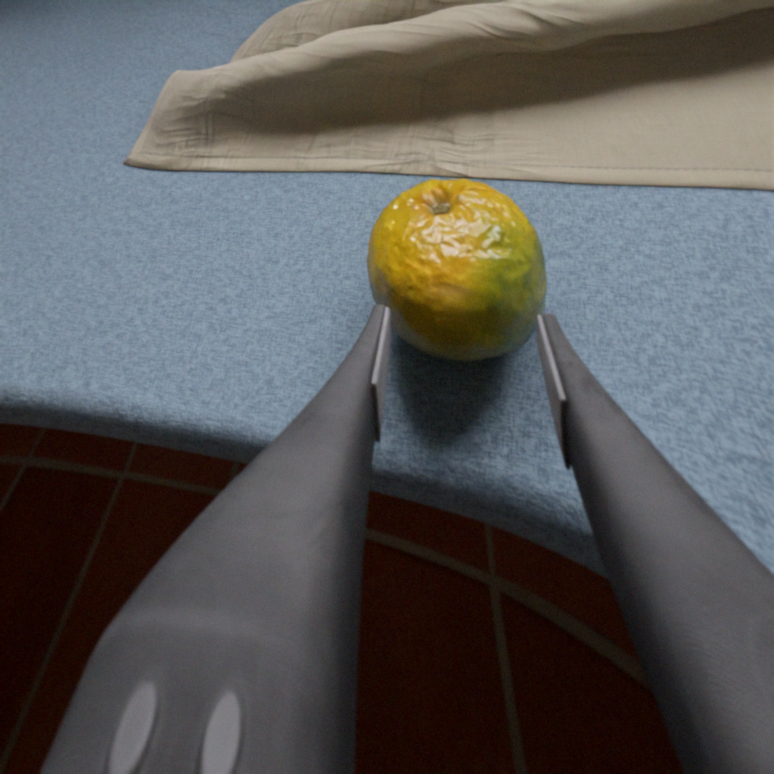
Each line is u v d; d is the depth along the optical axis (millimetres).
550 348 134
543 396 184
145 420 212
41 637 920
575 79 277
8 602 957
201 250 258
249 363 216
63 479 1029
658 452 105
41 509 1011
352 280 230
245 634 82
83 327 244
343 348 211
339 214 254
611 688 767
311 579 87
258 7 396
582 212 227
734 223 210
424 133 275
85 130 342
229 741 76
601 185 234
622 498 97
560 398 117
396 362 203
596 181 235
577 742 756
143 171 305
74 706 84
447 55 270
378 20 323
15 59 424
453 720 772
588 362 188
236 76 296
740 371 180
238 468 965
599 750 753
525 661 780
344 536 94
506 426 181
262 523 93
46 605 937
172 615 85
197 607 85
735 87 252
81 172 316
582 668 773
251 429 200
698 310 192
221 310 234
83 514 986
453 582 819
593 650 779
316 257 241
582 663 775
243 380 211
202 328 231
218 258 253
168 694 80
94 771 79
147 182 298
